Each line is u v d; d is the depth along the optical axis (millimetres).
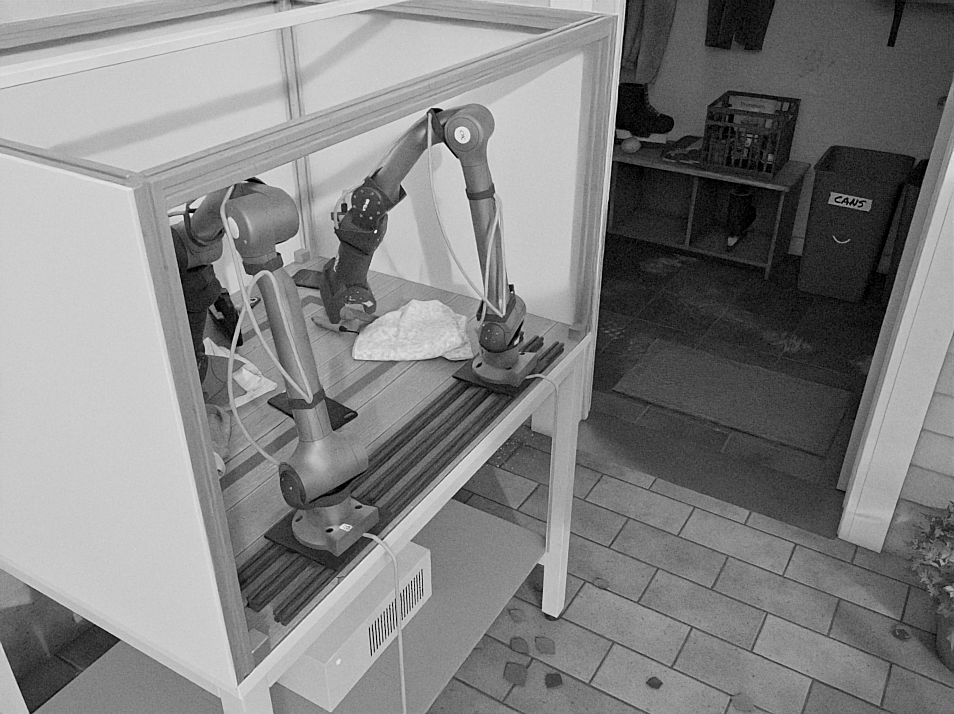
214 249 1213
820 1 3672
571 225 1705
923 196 2157
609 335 3486
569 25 1377
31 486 1059
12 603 1948
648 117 4049
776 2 3762
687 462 2757
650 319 3608
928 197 2152
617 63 2360
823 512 2555
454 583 1985
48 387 923
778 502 2592
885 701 1998
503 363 1563
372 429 1480
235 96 1779
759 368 3261
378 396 1570
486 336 1506
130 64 1547
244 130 1826
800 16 3737
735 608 2235
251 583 1169
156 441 858
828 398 3086
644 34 4019
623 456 2781
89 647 2111
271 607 1132
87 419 911
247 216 1008
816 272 3776
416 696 1721
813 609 2235
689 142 4001
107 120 1536
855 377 3223
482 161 1392
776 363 3306
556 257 1757
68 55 1067
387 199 1473
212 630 982
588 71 1546
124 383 840
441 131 1385
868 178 3477
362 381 1613
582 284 1723
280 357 1103
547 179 1687
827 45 3731
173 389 806
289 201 1045
